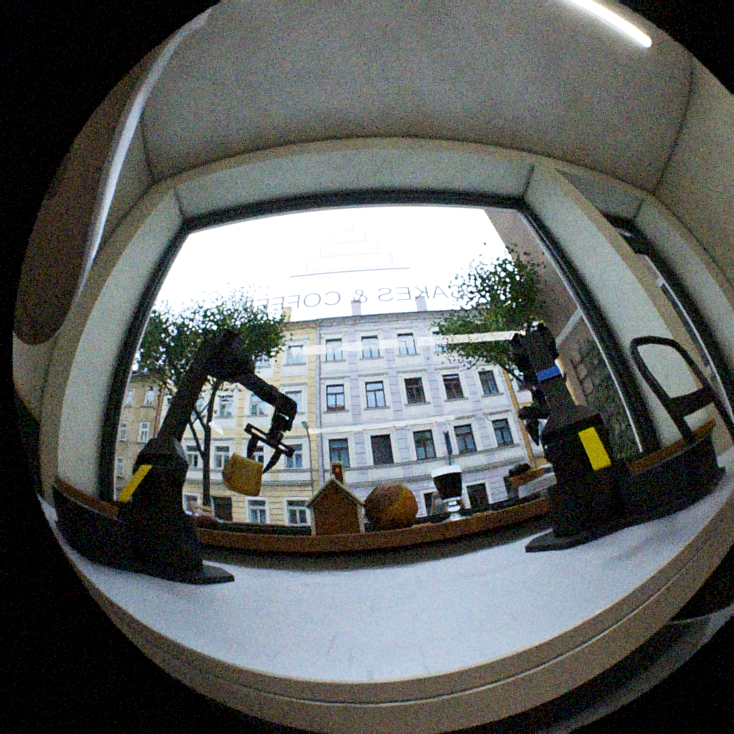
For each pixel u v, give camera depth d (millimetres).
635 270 1165
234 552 456
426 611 160
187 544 227
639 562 117
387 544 498
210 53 688
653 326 1059
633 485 249
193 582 174
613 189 1905
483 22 937
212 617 101
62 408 466
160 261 1325
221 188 1474
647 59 812
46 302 91
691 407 568
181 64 613
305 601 198
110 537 115
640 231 2128
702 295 1573
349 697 52
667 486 205
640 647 159
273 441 825
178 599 109
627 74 1086
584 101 1450
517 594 157
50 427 390
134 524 178
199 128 1209
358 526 585
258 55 907
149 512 202
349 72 1234
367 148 1550
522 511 553
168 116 972
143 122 859
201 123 1183
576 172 1845
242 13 452
